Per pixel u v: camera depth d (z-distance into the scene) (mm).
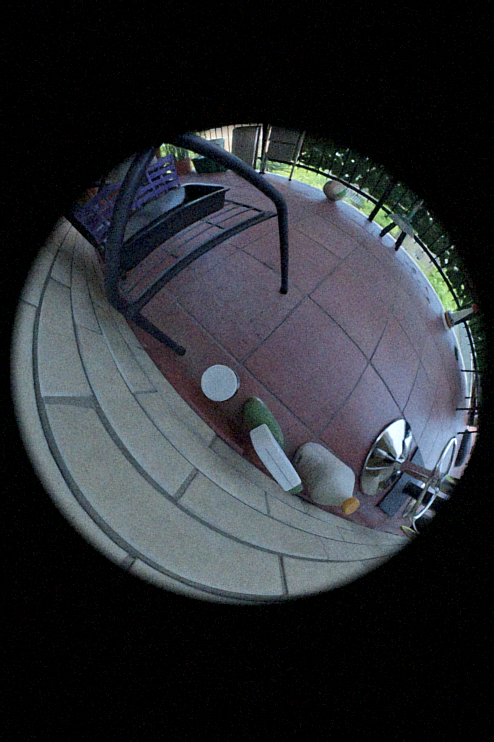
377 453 361
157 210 166
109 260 91
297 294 457
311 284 464
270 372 423
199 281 463
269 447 141
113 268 102
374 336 441
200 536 60
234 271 468
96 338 144
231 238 495
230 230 184
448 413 381
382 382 419
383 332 445
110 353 167
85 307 146
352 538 129
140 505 54
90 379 99
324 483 212
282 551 75
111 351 169
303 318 445
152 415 162
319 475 235
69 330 90
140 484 70
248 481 194
